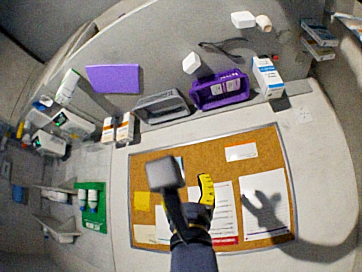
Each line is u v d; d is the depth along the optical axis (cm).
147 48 48.8
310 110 58.5
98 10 90.1
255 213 53.4
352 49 25.2
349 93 36.7
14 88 79.9
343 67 35.6
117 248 70.5
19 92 86.1
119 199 82.8
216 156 69.8
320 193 44.3
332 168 44.9
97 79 57.7
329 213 38.3
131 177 83.8
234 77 55.8
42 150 94.9
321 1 22.2
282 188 52.5
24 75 90.4
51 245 94.8
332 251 28.6
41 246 95.1
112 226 77.5
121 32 40.9
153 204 72.6
